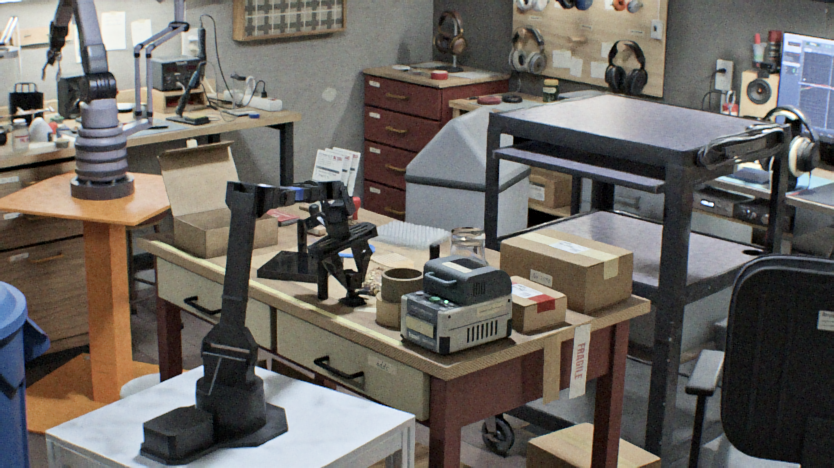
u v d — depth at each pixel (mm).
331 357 2698
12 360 3064
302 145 5885
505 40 5909
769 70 4609
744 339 2597
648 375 4141
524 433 4171
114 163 4039
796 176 4223
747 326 2585
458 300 2482
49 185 4207
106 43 5094
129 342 4293
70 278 4548
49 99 4987
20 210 3919
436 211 4835
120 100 5172
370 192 6124
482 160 4712
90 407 4253
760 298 2549
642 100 4039
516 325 2611
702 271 3632
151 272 5483
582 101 4000
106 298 4170
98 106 3995
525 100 5685
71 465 2305
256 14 5479
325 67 5869
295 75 5767
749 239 5018
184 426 2239
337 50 5892
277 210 3387
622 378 2851
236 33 5469
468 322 2481
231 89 5556
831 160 4707
